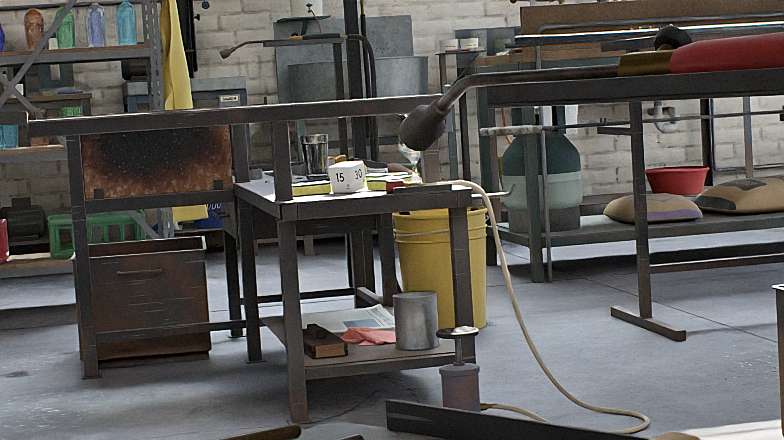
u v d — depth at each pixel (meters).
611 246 6.971
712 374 3.930
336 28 8.072
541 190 6.017
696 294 5.332
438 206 3.623
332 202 3.572
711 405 3.571
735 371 3.949
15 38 7.828
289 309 3.629
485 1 8.304
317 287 6.175
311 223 4.601
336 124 8.188
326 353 3.773
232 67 8.055
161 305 4.572
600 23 5.847
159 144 4.443
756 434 3.264
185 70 6.052
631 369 4.063
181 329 4.489
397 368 3.698
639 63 0.954
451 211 3.694
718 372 3.950
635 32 4.437
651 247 6.832
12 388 4.359
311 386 4.108
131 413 3.902
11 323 5.692
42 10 7.844
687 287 5.516
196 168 4.469
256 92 8.089
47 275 7.251
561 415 3.566
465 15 8.287
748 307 4.975
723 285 5.509
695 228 6.004
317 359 3.761
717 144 8.625
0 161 5.768
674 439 0.899
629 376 3.972
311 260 7.178
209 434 3.601
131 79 7.593
